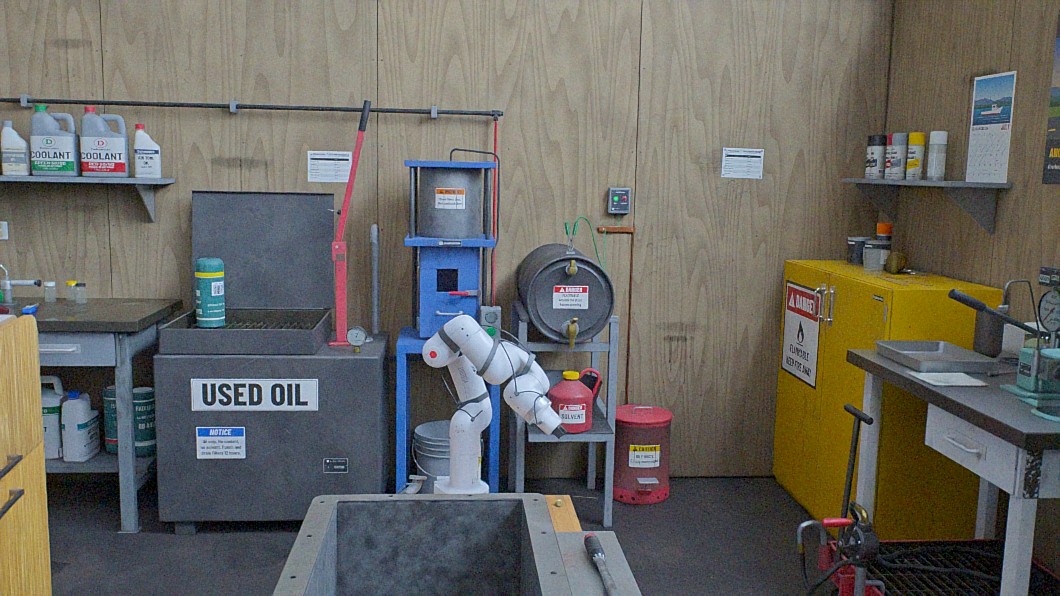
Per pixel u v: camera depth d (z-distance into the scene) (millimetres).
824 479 4005
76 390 4339
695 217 4479
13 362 2405
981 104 3676
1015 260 3446
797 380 4330
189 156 4235
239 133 4240
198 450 3765
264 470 3800
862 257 4296
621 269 4483
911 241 4229
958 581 3118
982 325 3288
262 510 3823
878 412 3331
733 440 4656
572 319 3696
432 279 3951
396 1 4218
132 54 4152
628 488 4298
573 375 3763
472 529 1522
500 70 4301
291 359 3746
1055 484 2435
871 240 4203
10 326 2383
